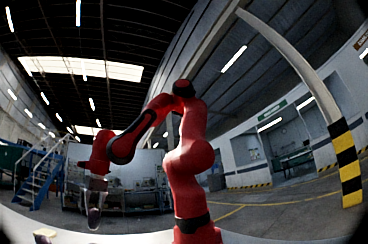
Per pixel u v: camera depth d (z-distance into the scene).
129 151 0.355
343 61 1.060
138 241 0.295
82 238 0.211
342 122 0.616
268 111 3.557
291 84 5.499
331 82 2.082
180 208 0.303
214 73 5.732
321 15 1.849
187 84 0.543
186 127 0.446
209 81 6.250
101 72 11.794
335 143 0.680
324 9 1.505
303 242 0.085
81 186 2.219
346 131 0.548
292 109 4.019
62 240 0.141
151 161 4.061
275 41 1.671
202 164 0.308
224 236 0.290
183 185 0.362
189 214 0.285
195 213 0.286
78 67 10.158
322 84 0.944
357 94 0.796
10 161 1.118
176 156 0.366
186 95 0.539
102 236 0.277
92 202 2.314
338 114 0.724
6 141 1.535
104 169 0.367
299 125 4.925
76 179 2.581
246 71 5.586
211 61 5.071
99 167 0.353
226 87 6.741
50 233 0.128
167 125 6.707
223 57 4.903
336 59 1.259
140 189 3.410
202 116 0.491
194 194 0.319
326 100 0.908
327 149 1.566
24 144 3.421
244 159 4.968
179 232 0.270
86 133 23.220
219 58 4.926
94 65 10.534
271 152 6.325
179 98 0.565
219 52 4.657
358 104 0.783
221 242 0.246
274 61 4.927
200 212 0.291
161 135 12.263
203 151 0.318
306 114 4.558
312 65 4.035
